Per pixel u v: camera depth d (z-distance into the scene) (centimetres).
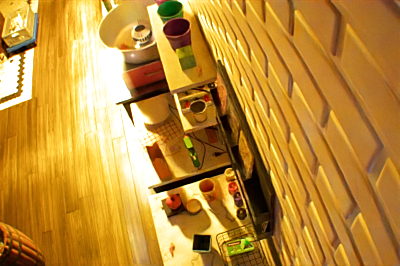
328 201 54.4
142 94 246.3
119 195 312.3
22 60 428.6
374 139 33.8
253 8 65.3
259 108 89.4
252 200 122.4
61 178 329.7
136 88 249.5
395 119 28.5
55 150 347.4
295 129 62.2
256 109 95.2
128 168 324.9
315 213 65.0
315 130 51.4
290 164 73.6
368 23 27.8
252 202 122.0
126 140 340.8
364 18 28.2
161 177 209.2
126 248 286.5
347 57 34.2
